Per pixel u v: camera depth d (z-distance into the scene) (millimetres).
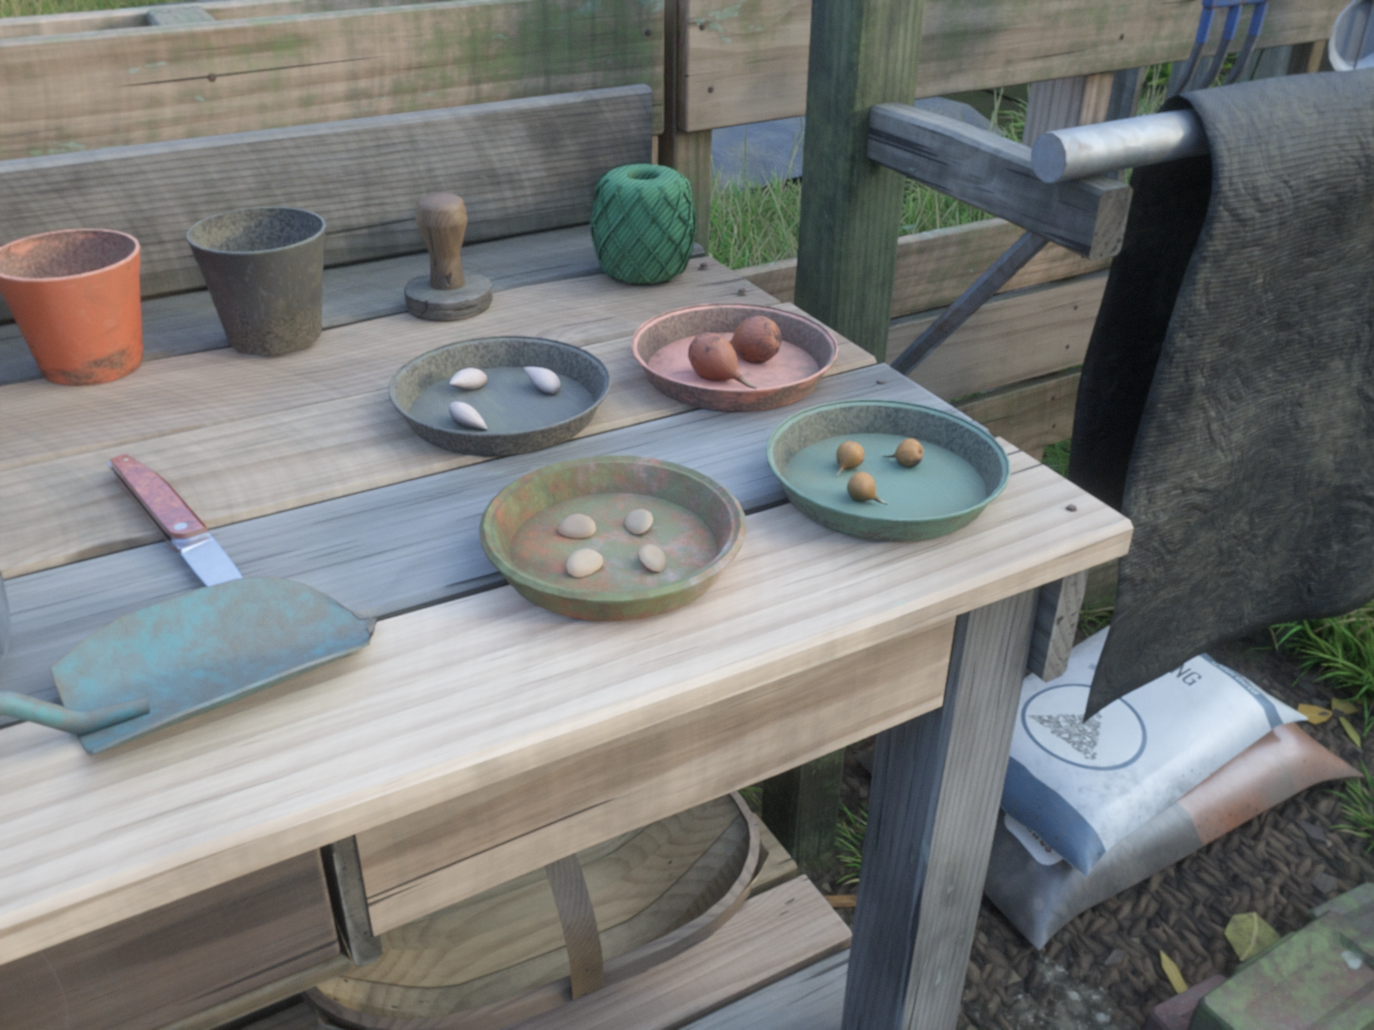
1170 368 970
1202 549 1116
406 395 803
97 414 796
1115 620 1077
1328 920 1305
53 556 663
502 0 1048
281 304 849
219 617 598
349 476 736
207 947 554
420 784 534
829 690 685
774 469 706
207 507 705
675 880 1105
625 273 978
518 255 1041
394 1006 989
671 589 607
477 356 849
